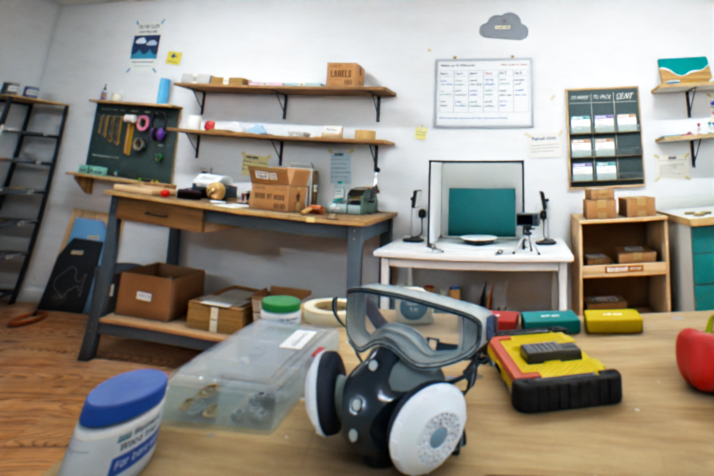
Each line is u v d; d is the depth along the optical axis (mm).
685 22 2974
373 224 2452
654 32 2984
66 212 3097
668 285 2079
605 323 724
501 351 593
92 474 345
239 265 2810
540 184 2762
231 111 3206
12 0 3351
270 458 382
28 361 2142
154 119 3236
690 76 2784
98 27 3654
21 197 3194
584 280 2498
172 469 370
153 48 3486
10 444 1620
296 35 3342
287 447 397
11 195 3213
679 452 396
